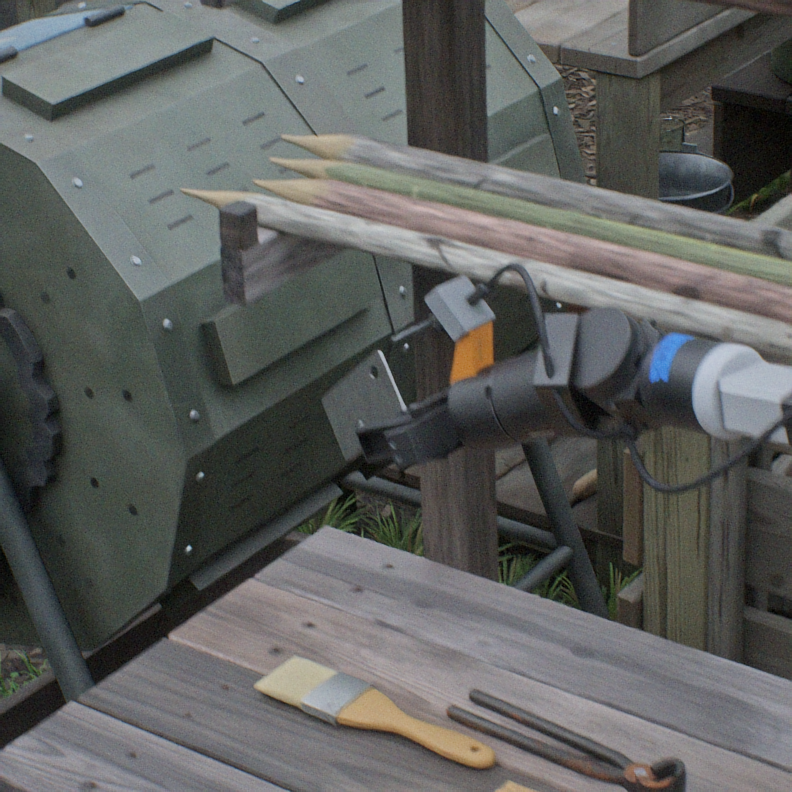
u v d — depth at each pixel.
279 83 2.377
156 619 3.010
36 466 2.294
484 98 1.867
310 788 1.751
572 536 2.935
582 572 2.944
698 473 2.156
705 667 1.876
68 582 2.358
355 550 2.059
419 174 1.827
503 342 2.663
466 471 1.980
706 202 3.774
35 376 2.249
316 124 2.378
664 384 1.459
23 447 2.318
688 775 1.748
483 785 1.747
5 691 3.212
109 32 2.337
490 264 1.662
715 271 1.611
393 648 1.917
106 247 2.144
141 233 2.180
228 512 2.307
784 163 4.157
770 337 1.542
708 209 3.785
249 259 1.753
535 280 1.642
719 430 1.444
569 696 1.846
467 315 1.573
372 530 3.383
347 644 1.924
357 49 2.473
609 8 3.059
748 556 2.189
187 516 2.235
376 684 1.871
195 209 2.233
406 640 1.927
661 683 1.858
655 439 2.171
